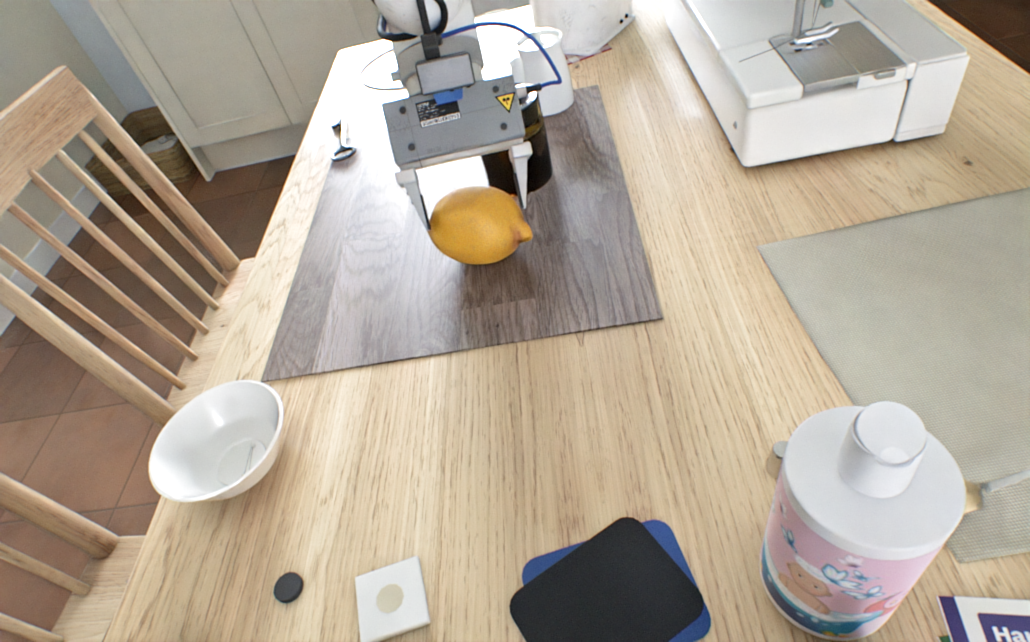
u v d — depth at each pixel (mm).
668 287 527
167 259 1054
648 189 624
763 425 420
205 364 1043
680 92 740
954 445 382
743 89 558
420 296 584
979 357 419
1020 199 507
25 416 1760
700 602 350
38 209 2312
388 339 554
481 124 532
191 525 465
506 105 530
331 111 916
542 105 756
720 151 642
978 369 413
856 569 257
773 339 467
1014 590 324
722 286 514
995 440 378
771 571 324
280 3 2036
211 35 2106
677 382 459
